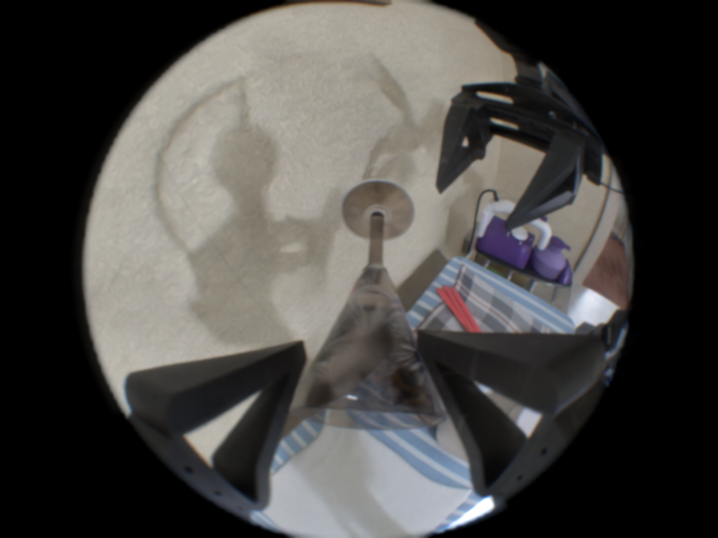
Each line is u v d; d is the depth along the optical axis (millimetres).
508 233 485
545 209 113
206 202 178
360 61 208
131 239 131
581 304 450
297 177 241
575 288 487
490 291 466
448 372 75
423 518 197
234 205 202
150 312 168
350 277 406
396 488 255
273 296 294
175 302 190
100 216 93
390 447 309
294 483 274
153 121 101
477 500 196
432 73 303
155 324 176
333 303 404
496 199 466
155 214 143
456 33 276
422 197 469
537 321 394
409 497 239
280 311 316
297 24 129
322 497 254
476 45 344
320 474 287
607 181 447
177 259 177
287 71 164
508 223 118
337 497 253
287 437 339
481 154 172
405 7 172
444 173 155
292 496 254
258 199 219
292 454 315
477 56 372
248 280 253
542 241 423
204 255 199
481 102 146
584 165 99
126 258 132
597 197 547
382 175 344
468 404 61
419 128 354
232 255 224
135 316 154
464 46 317
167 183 141
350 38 178
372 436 326
